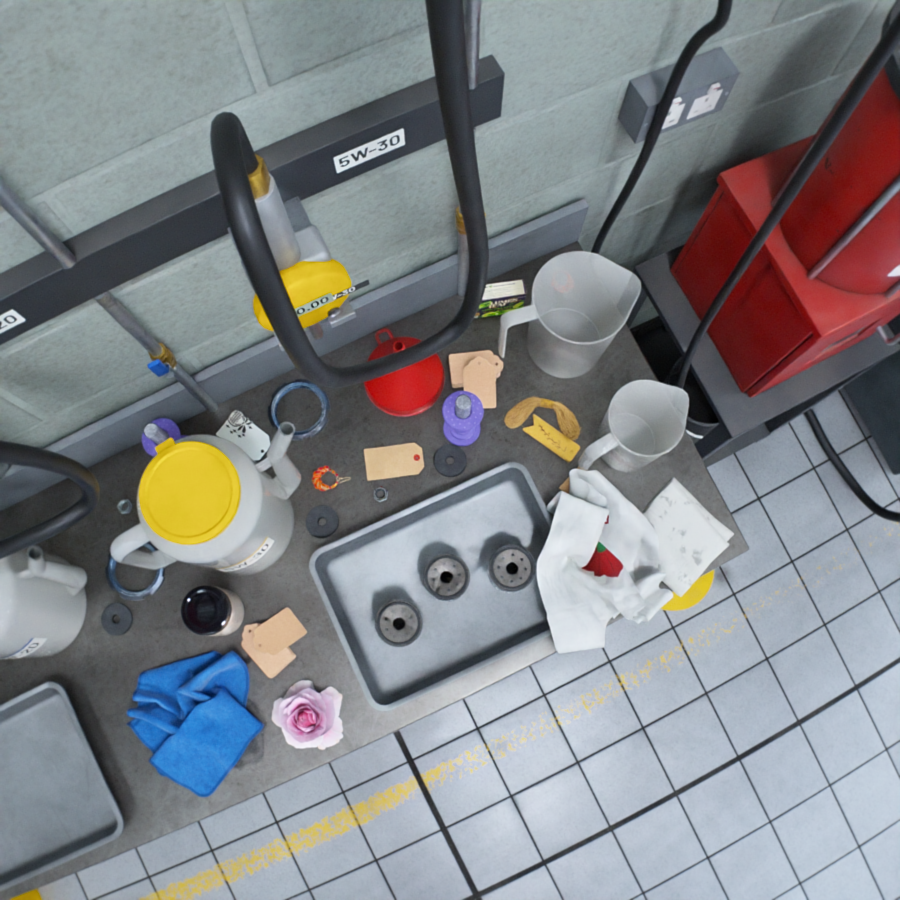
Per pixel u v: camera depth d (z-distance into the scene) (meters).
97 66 0.612
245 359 1.215
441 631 1.240
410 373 1.258
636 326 2.242
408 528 1.275
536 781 2.077
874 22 1.133
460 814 2.059
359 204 1.010
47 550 1.272
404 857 2.034
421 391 1.283
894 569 2.190
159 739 1.200
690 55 0.882
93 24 0.571
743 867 2.014
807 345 1.226
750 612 2.169
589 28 0.870
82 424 1.208
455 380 1.308
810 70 1.205
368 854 2.036
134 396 1.209
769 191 1.217
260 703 1.218
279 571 1.263
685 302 1.553
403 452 1.303
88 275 0.820
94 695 1.220
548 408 1.319
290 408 1.322
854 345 1.532
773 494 2.242
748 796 2.058
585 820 2.051
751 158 1.454
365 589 1.255
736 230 1.268
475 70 0.799
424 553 1.267
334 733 1.203
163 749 1.179
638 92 1.006
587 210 1.282
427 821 2.055
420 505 1.245
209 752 1.184
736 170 1.225
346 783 2.079
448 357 1.339
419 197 1.063
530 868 2.025
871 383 2.103
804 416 2.292
